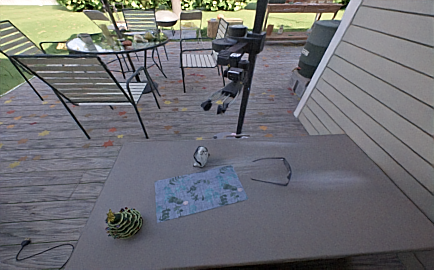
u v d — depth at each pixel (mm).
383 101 974
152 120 1862
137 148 821
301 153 803
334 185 678
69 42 1797
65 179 1305
